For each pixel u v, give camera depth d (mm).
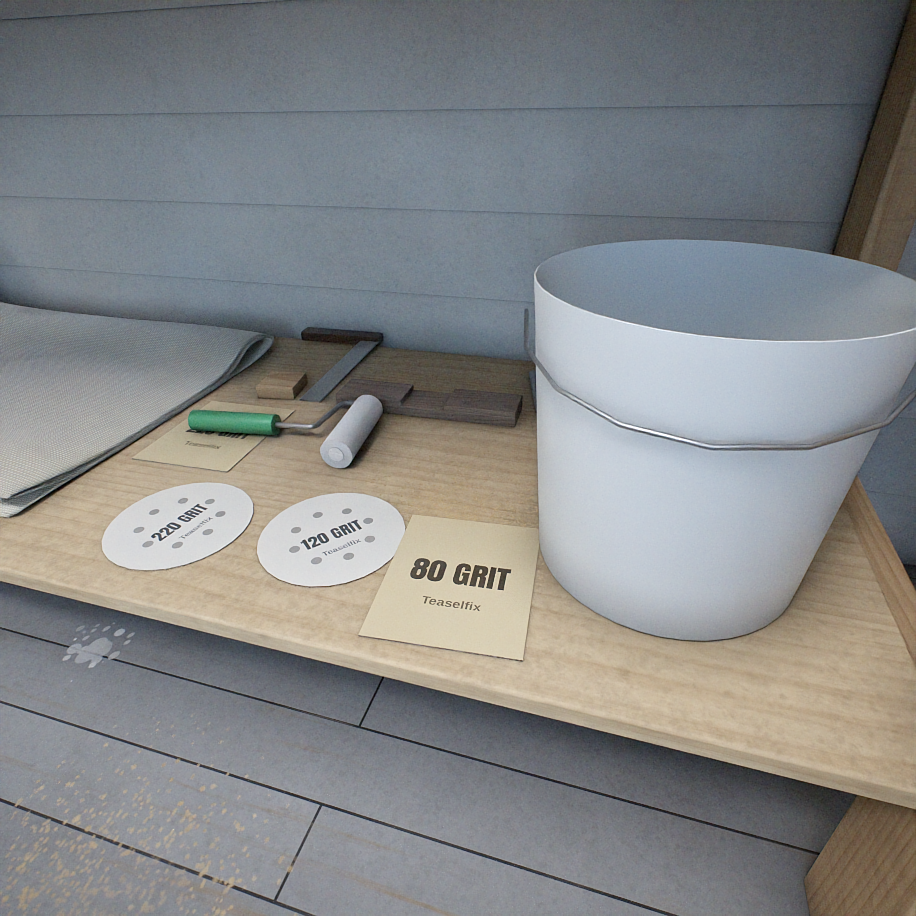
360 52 707
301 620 417
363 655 390
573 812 556
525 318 399
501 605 424
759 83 613
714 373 282
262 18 719
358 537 493
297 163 798
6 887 510
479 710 651
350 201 803
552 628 407
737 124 638
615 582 389
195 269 932
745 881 505
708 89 628
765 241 688
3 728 641
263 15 717
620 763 597
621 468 339
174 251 926
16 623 771
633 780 581
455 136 725
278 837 541
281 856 528
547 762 599
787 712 349
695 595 368
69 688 683
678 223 704
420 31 678
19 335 880
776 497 321
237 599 435
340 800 569
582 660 384
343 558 471
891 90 560
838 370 276
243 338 819
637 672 375
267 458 608
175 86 791
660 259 467
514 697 365
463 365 813
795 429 294
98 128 857
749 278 454
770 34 592
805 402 285
